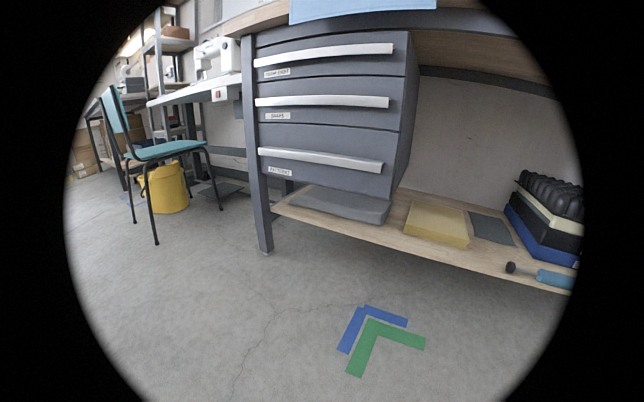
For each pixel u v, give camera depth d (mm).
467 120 838
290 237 1032
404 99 433
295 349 524
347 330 584
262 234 835
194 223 1108
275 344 534
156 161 817
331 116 516
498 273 486
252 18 429
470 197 973
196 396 368
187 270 769
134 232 978
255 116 623
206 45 971
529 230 578
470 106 804
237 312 622
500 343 486
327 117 522
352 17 377
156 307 583
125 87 1270
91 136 1929
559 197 443
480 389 378
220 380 418
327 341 552
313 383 438
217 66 1392
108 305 538
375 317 625
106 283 624
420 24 325
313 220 739
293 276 792
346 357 506
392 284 760
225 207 1305
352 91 463
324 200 876
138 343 452
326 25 411
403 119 467
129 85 1285
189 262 814
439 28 314
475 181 930
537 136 690
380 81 423
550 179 616
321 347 533
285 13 391
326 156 535
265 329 576
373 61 409
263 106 599
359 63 425
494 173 865
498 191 884
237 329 565
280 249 942
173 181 1142
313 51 428
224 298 667
